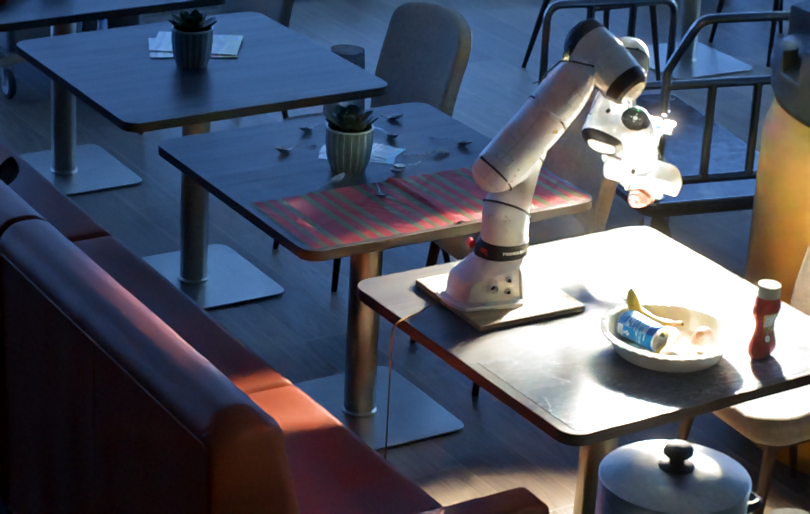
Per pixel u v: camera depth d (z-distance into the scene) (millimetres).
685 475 3326
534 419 4509
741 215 7741
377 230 5406
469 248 6120
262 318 6682
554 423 4461
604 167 5302
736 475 3357
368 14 9899
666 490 3288
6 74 8468
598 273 5218
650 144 5127
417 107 6329
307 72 6589
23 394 4693
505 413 6159
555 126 4789
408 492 4770
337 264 6877
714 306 5074
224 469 3892
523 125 4807
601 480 3338
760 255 5925
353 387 6033
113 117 6140
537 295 5041
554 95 4749
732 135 7672
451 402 6207
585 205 5678
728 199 7071
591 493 5111
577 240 5418
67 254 4522
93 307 4305
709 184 7178
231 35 6889
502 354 4764
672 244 5421
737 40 9856
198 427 3904
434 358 6478
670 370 4699
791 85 5667
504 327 4899
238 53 6737
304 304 6798
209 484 3899
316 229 5391
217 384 3985
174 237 7258
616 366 4733
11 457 4841
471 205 5604
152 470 4122
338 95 6415
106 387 4253
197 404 3934
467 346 4793
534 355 4765
